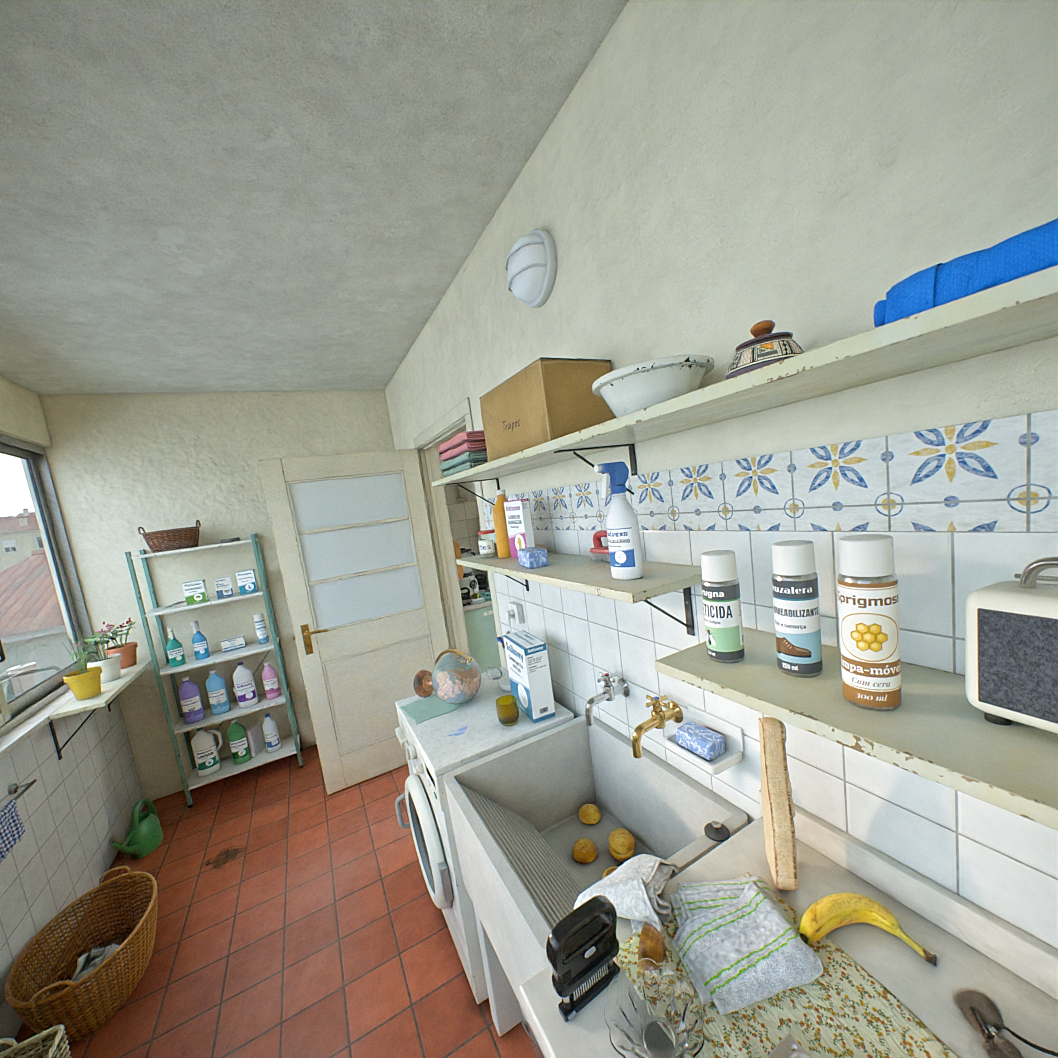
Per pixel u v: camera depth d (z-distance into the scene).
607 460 1.222
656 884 0.770
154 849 2.414
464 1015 1.427
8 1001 1.440
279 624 3.187
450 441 1.628
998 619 0.468
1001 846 0.608
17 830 1.638
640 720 1.278
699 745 0.974
